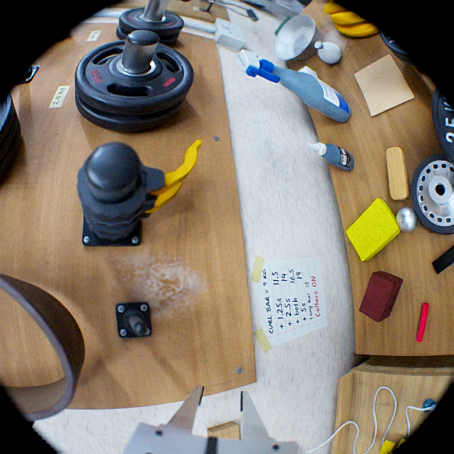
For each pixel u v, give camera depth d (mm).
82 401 213
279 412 354
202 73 423
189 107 385
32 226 233
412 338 295
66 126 274
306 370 400
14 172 225
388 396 296
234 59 518
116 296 272
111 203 192
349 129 420
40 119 252
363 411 338
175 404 285
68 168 269
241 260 364
